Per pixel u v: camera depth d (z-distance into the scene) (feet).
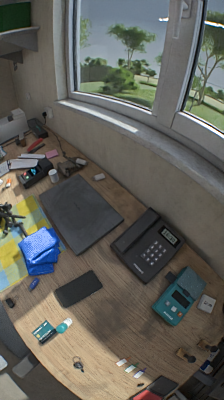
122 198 1.972
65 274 1.287
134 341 0.851
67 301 1.083
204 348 0.622
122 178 2.118
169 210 1.641
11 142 2.993
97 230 1.565
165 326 0.940
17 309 0.936
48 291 1.143
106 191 2.037
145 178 1.705
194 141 1.088
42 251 1.297
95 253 1.467
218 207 1.040
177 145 1.246
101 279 1.287
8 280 1.123
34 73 2.486
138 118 1.529
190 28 0.372
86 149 2.541
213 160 1.074
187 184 1.237
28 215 1.696
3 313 1.340
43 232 1.475
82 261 1.398
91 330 0.925
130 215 1.803
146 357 0.710
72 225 1.583
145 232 1.475
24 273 1.218
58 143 2.862
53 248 1.416
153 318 1.013
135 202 1.940
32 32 1.194
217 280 1.211
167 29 0.522
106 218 1.670
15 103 6.697
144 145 1.307
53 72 1.851
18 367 0.494
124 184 2.163
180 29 0.431
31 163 2.226
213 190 0.933
